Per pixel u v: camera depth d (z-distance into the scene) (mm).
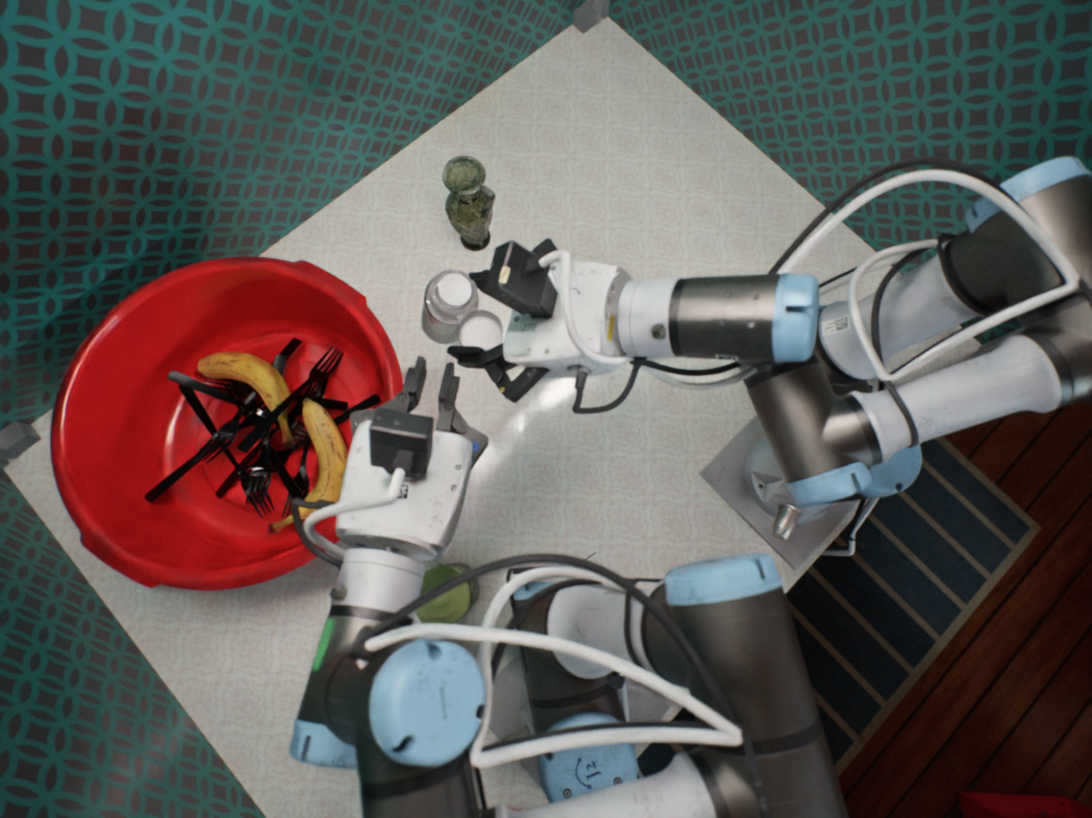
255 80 618
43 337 668
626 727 317
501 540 741
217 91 597
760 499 738
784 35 736
